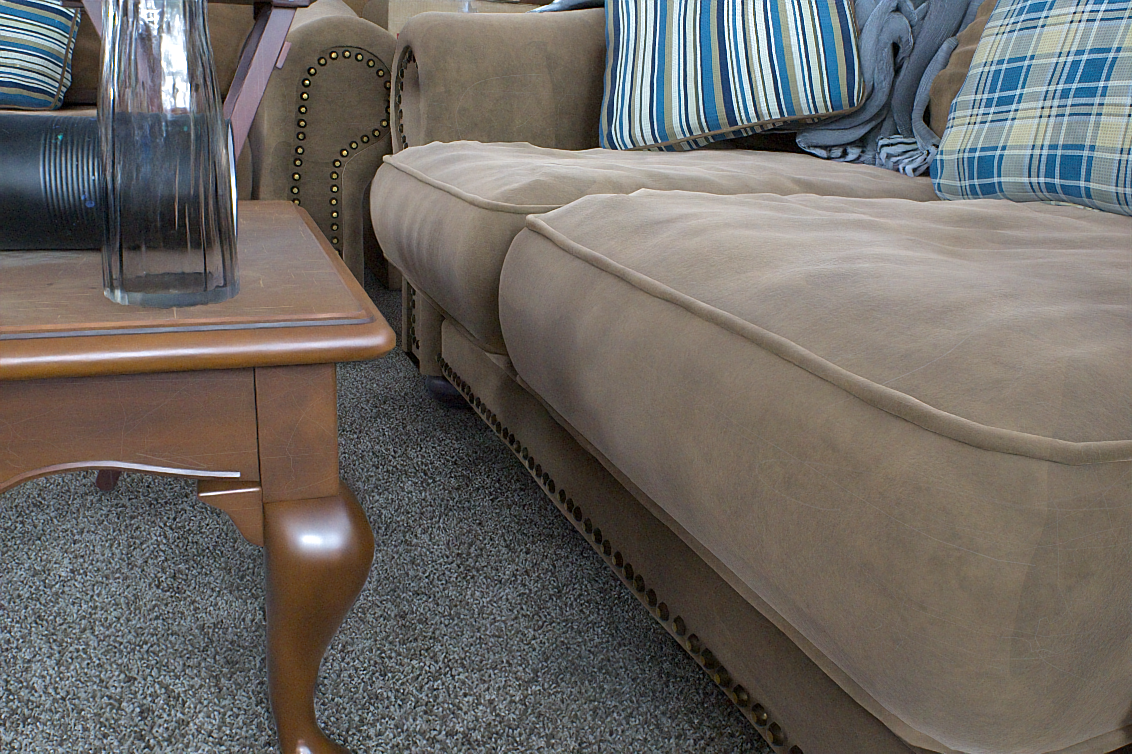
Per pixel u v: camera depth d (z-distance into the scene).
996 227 0.700
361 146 1.587
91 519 1.065
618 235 0.619
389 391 1.569
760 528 0.395
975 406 0.327
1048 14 0.822
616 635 0.907
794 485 0.371
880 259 0.483
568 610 0.946
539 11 1.461
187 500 1.137
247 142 1.560
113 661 0.821
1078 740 0.343
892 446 0.336
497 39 1.319
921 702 0.335
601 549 0.839
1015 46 0.852
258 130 1.643
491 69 1.300
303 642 0.617
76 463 0.528
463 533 1.089
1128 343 0.349
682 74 1.180
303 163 1.559
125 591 0.923
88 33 1.661
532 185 0.811
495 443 1.369
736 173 0.940
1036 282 0.440
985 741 0.331
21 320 0.491
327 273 0.648
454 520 1.122
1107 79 0.758
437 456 1.308
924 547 0.314
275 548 0.573
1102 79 0.763
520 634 0.900
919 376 0.354
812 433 0.370
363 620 0.907
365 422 1.423
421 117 1.299
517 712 0.784
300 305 0.556
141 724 0.738
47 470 0.522
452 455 1.323
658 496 0.505
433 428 1.425
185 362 0.502
